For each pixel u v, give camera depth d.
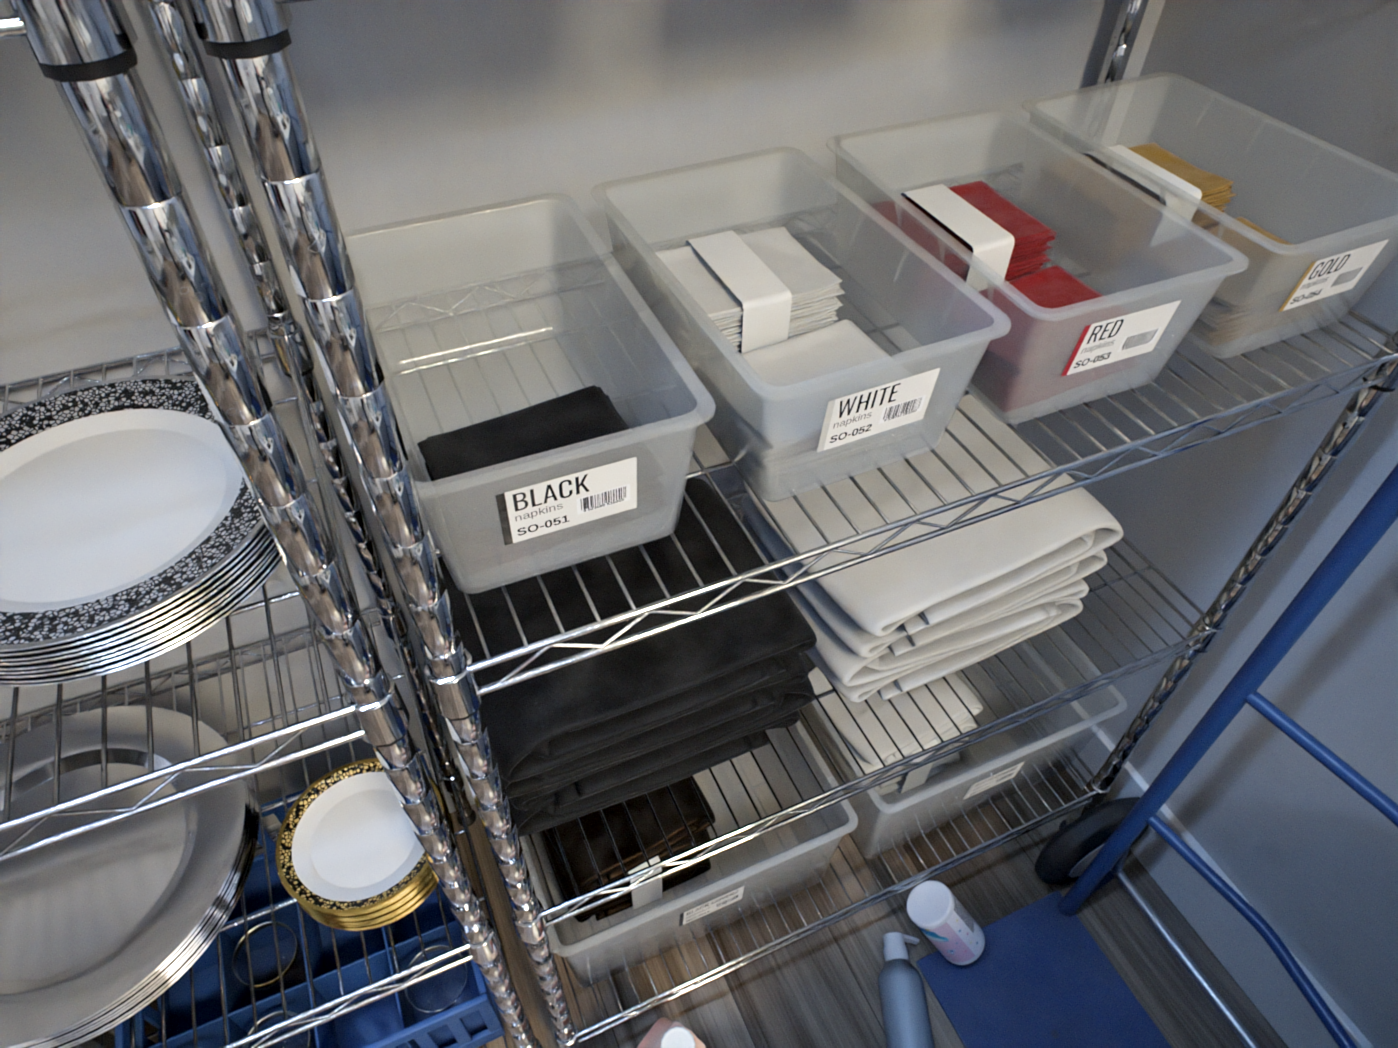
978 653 1.066
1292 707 1.144
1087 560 1.050
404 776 0.619
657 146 0.894
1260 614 1.147
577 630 0.594
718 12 0.830
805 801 0.952
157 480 0.635
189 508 0.616
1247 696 0.963
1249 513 1.119
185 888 0.839
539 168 0.860
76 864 0.865
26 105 0.670
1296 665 1.120
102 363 0.793
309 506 0.442
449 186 0.837
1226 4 0.961
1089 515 0.989
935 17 0.922
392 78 0.757
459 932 1.191
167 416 0.675
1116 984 1.354
